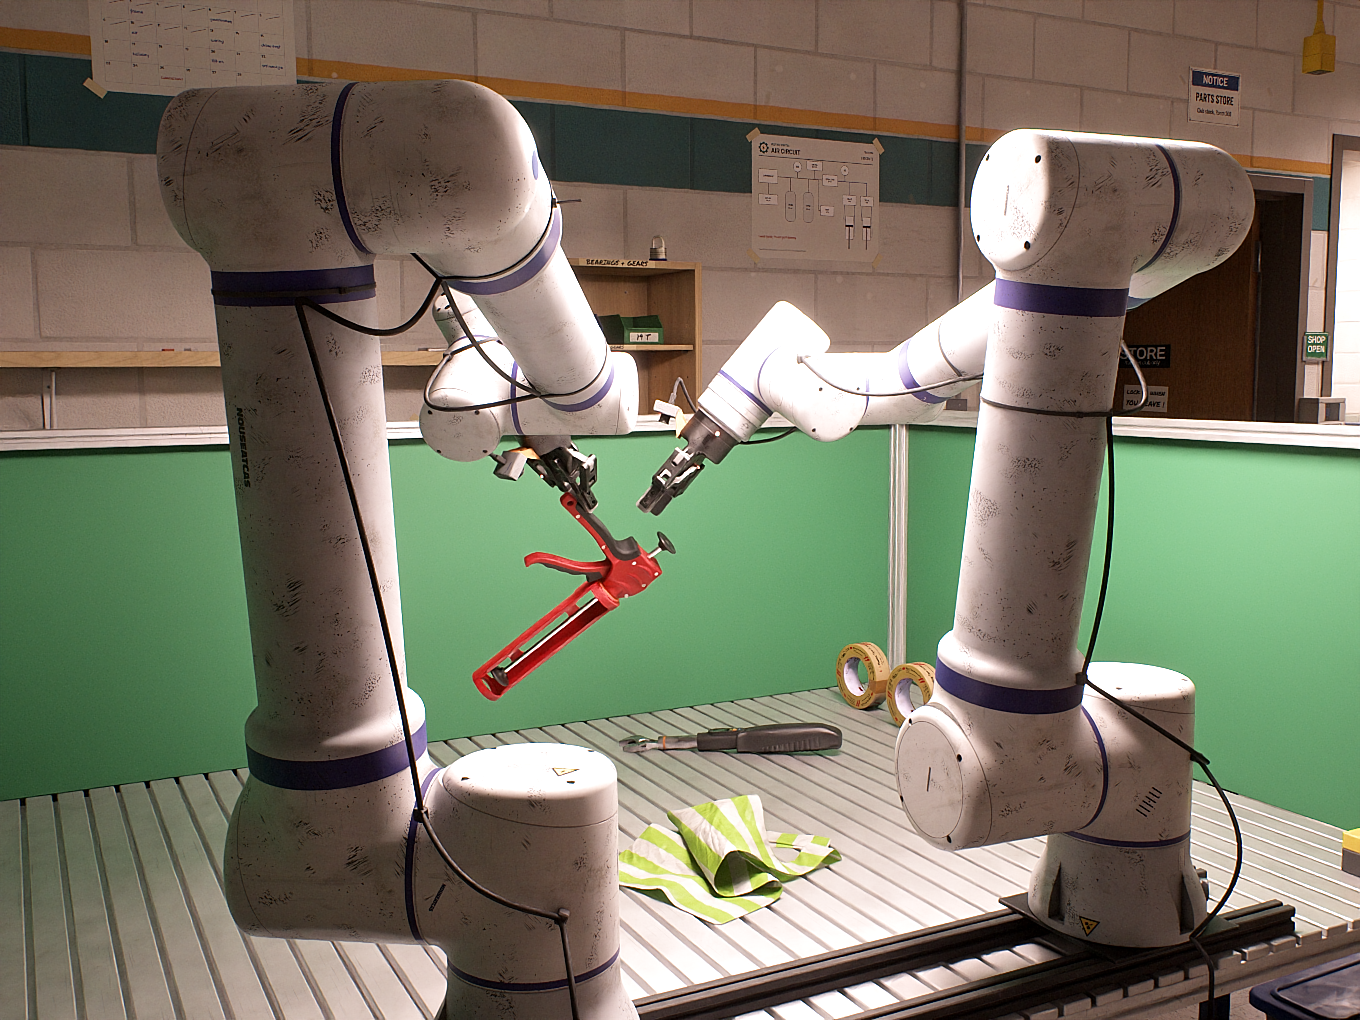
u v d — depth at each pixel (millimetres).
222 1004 1444
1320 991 2490
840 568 2790
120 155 2869
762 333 1882
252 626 1133
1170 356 5138
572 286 1282
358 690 1130
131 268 2899
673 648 2626
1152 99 4298
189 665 2209
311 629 1104
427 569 2381
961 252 3956
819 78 3691
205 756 2235
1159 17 4280
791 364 1790
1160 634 2214
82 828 1971
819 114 3701
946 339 1674
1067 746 1397
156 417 2952
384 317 3174
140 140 2884
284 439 1064
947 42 3888
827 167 3726
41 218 2807
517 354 1352
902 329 3907
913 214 3888
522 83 3282
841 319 3801
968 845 1396
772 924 1613
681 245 3534
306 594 1097
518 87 3278
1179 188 1272
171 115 1025
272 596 1103
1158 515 2204
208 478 2195
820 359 1783
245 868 1156
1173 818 1471
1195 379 5050
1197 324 5027
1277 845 1869
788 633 2746
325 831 1135
